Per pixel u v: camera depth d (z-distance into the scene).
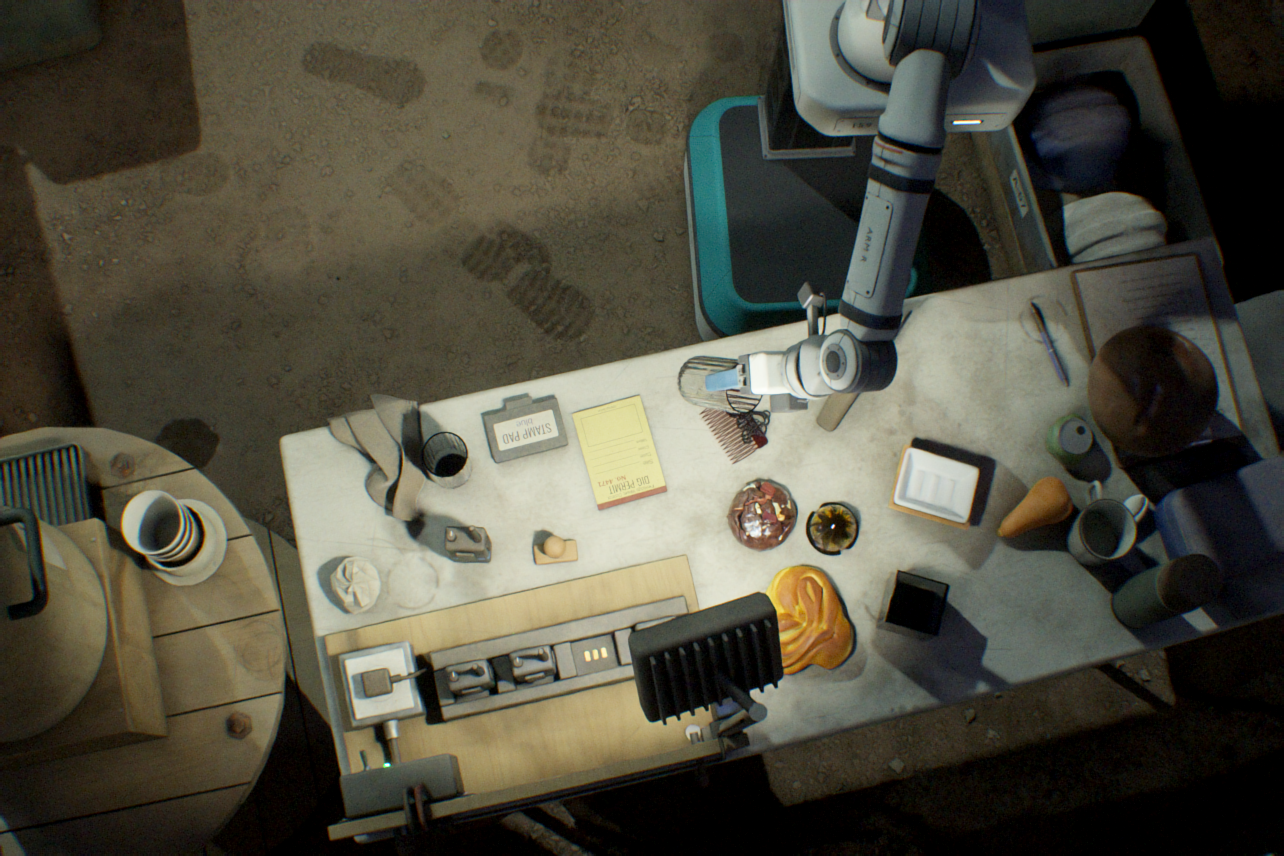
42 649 1.751
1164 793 2.696
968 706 2.866
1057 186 3.000
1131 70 2.993
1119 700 2.875
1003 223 3.039
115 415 2.947
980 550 2.181
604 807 2.806
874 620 2.154
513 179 3.081
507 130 3.106
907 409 2.226
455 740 2.082
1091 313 2.264
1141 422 2.073
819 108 2.060
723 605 1.471
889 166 1.547
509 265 3.040
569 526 2.173
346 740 2.077
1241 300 3.071
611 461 2.189
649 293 3.034
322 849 2.771
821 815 2.771
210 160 3.075
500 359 2.995
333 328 3.000
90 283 3.008
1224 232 3.104
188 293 3.008
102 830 2.092
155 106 3.101
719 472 2.196
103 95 3.105
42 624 1.737
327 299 3.013
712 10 3.184
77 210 3.044
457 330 3.006
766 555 2.171
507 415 2.190
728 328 2.798
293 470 2.179
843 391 1.638
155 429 2.943
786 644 2.102
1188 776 2.721
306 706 2.790
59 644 1.802
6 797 2.097
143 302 3.001
